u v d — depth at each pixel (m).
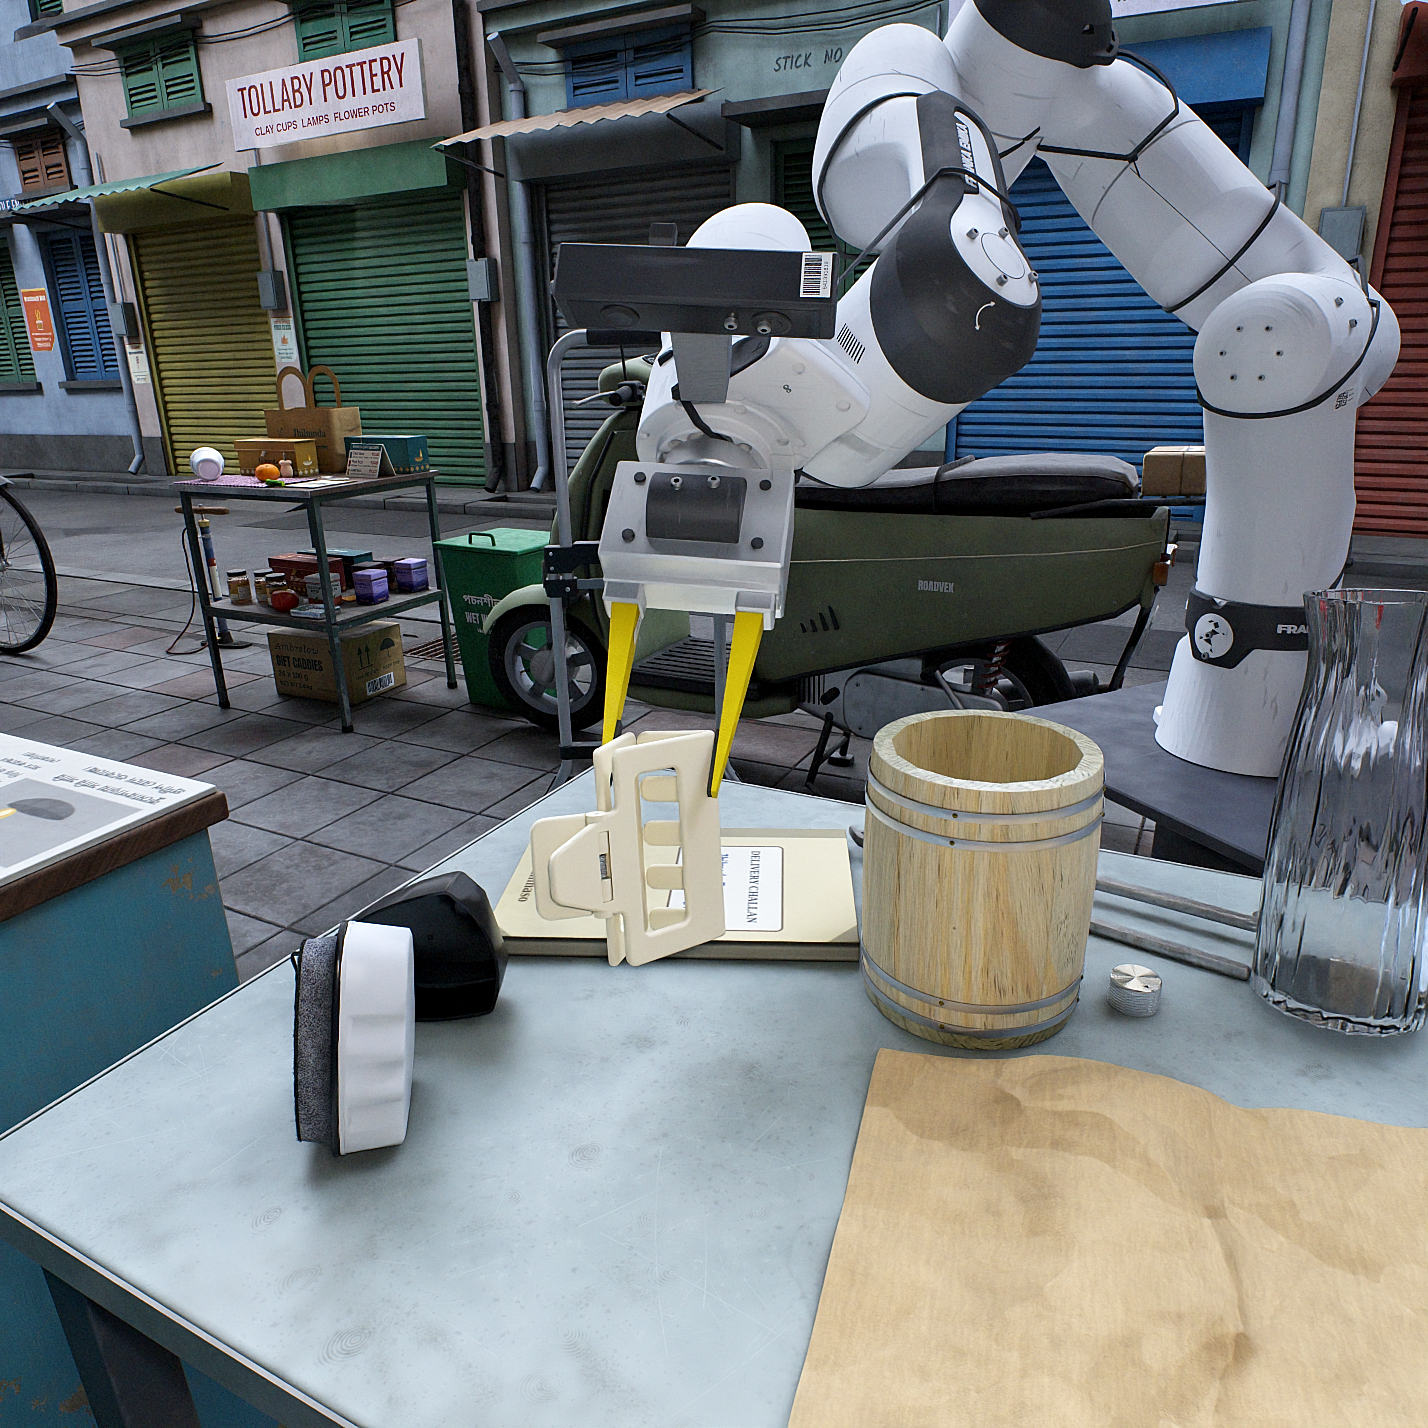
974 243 0.520
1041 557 2.086
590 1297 0.358
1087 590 2.093
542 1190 0.406
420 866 2.284
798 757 2.855
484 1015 0.516
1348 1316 0.337
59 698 3.512
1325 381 0.696
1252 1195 0.392
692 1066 0.476
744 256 0.434
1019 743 0.524
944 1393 0.317
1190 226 0.772
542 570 2.819
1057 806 0.442
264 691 3.536
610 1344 0.341
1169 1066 0.467
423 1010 0.516
